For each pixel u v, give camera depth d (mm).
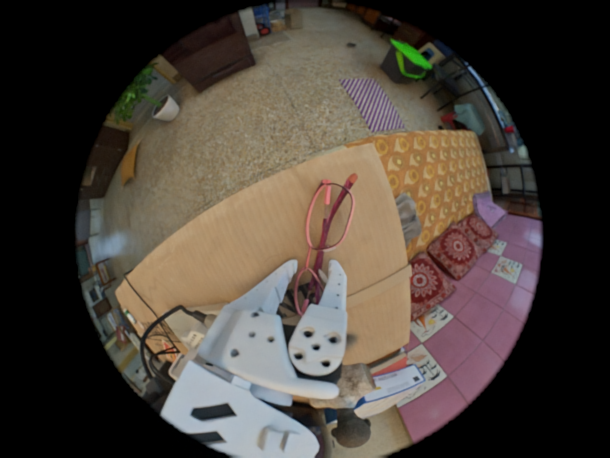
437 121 872
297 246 131
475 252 495
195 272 130
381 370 159
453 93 465
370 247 135
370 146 120
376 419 172
